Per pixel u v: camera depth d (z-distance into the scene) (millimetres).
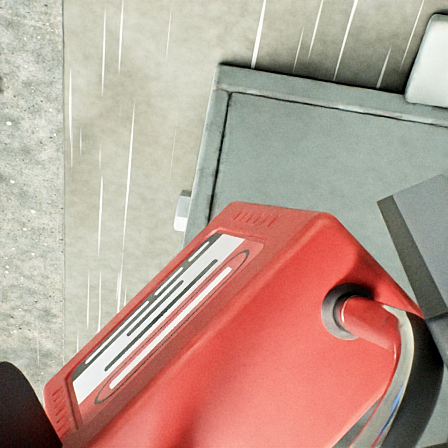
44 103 1534
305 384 103
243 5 300
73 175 366
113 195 372
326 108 307
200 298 114
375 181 289
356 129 302
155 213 377
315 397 103
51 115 1552
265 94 309
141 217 379
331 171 289
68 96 336
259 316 102
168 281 136
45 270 1858
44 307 1950
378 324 90
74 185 370
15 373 103
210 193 279
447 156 299
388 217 87
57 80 1495
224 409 102
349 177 289
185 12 304
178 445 101
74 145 354
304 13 299
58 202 1707
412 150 299
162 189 366
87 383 124
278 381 103
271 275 102
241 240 122
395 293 105
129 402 101
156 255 396
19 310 1967
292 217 111
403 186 289
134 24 310
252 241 117
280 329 103
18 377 104
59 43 1441
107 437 100
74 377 133
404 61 308
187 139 345
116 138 349
